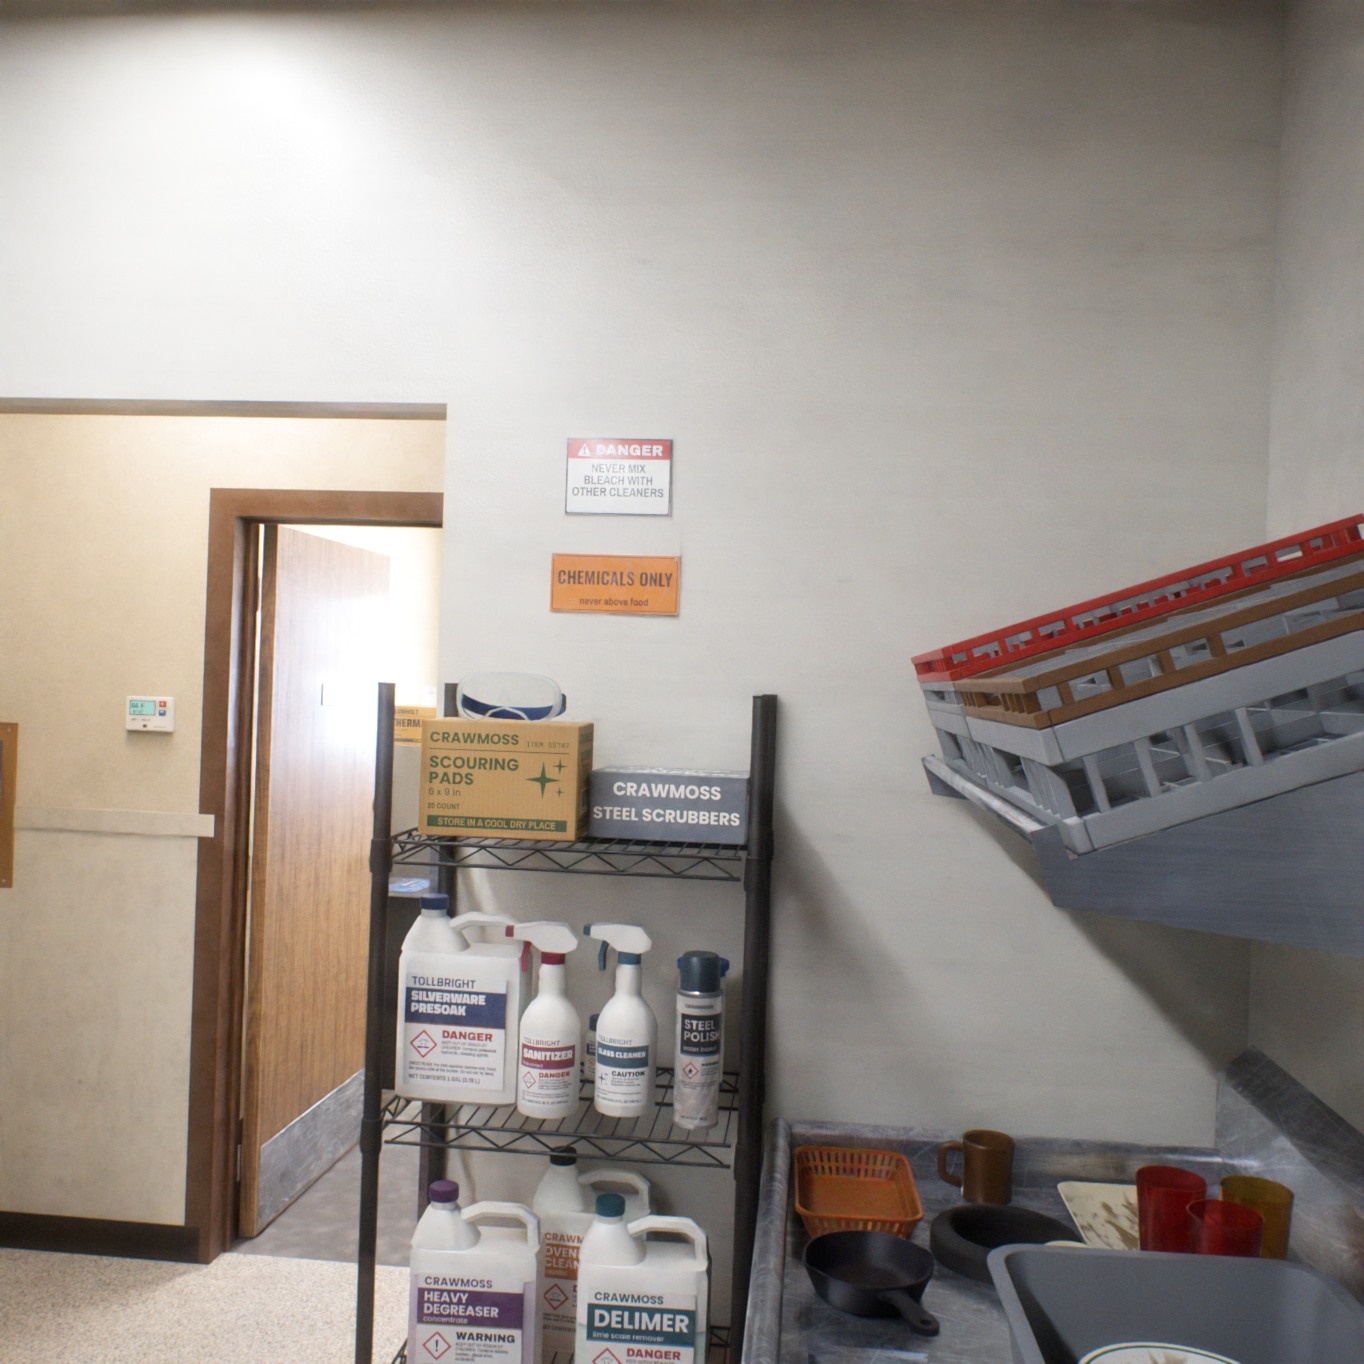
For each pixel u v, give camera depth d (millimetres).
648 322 2183
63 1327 3196
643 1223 1889
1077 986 2110
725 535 2169
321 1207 3962
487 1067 1918
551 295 2200
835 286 2152
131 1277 3468
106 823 3587
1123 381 2104
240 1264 3566
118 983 3590
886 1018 2141
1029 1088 2118
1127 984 2102
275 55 2250
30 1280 3431
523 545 2204
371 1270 1854
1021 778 1383
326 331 2240
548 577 2200
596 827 1964
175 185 2268
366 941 4498
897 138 2142
